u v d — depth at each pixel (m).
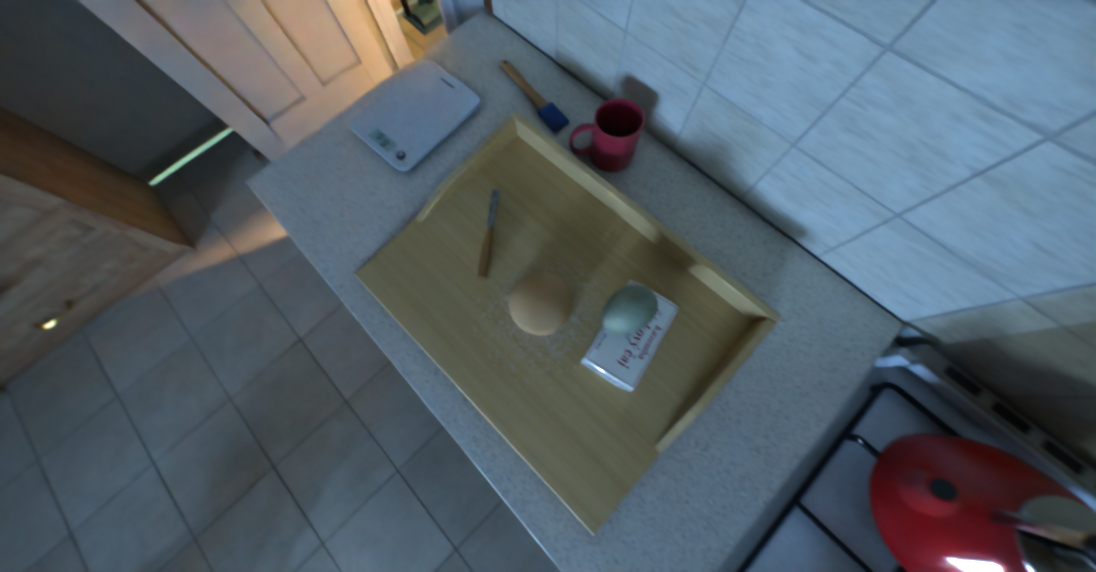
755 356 0.579
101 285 1.500
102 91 1.482
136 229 1.442
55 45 1.319
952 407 0.582
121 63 1.466
